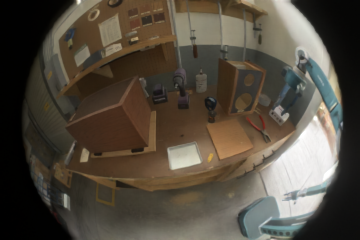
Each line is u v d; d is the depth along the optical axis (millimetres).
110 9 241
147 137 468
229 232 524
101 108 292
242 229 438
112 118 302
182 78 465
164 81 815
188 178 701
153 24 448
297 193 240
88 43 372
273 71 541
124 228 591
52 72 262
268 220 341
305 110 306
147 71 700
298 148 936
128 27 417
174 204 890
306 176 512
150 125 576
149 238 540
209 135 494
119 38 457
